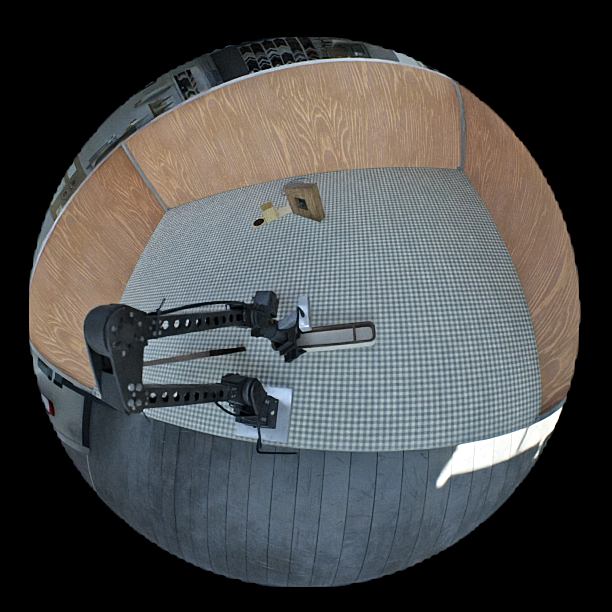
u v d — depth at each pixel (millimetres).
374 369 729
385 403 673
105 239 1076
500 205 775
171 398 361
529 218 563
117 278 1190
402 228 964
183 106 894
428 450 1125
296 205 1087
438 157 1072
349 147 1134
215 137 1106
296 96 896
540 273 557
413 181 1102
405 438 609
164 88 2150
